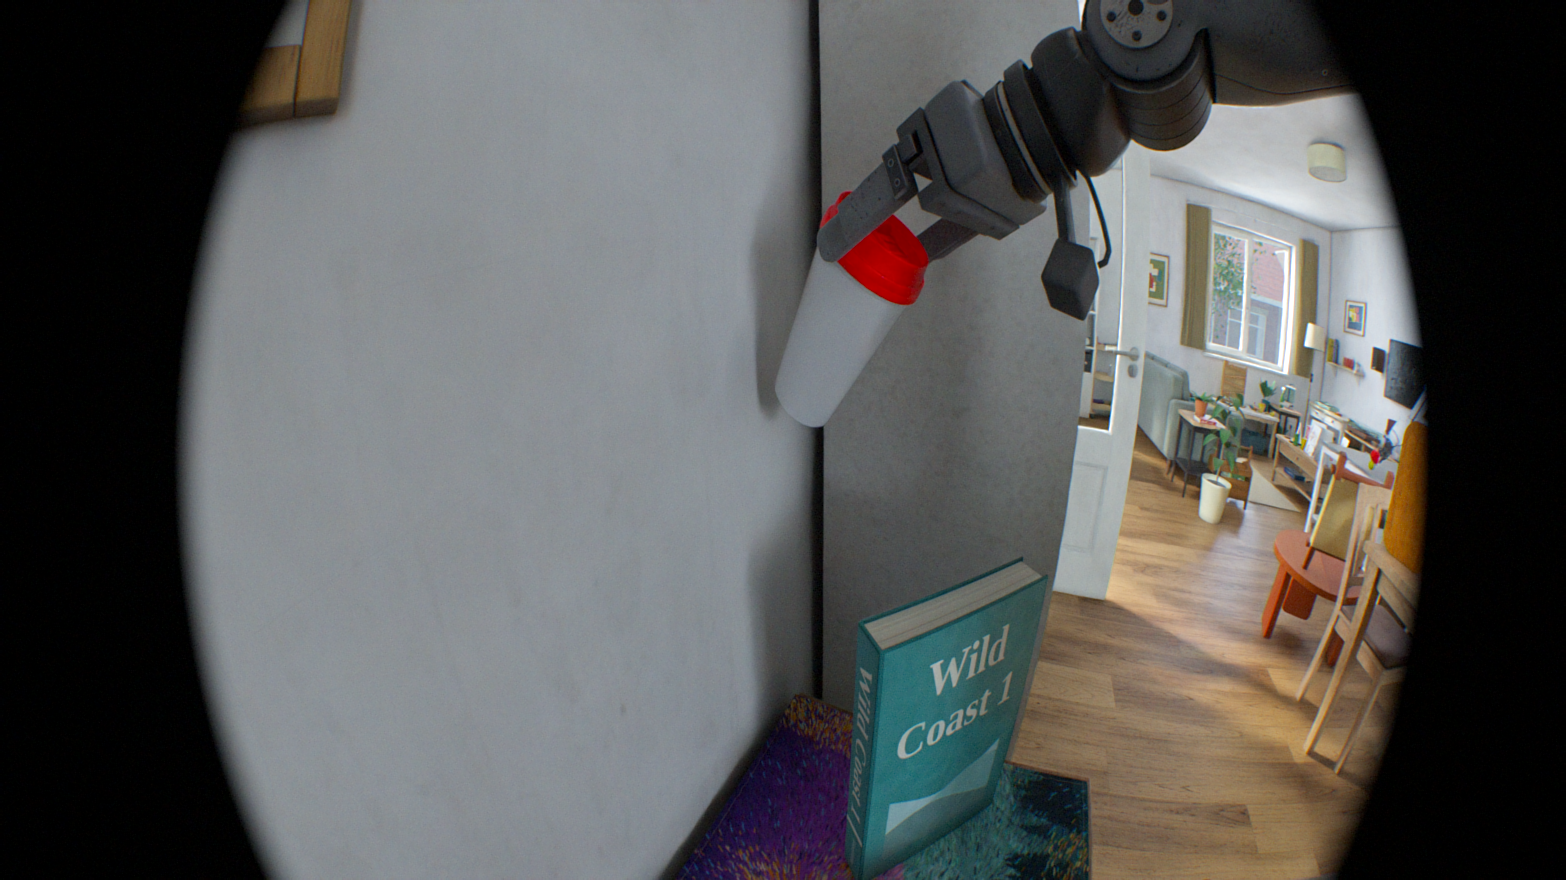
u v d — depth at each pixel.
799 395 0.373
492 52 0.154
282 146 0.070
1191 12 0.102
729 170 0.356
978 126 0.193
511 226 0.191
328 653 0.113
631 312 0.282
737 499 0.428
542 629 0.236
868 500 0.543
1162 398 3.508
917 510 0.515
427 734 0.161
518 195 0.191
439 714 0.169
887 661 0.271
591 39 0.208
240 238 0.062
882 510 0.537
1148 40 0.122
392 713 0.143
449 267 0.163
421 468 0.162
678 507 0.349
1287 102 0.093
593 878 0.270
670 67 0.272
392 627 0.147
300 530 0.103
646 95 0.259
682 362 0.336
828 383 0.358
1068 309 0.198
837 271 0.303
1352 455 1.479
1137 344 1.648
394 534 0.149
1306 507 2.466
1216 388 4.284
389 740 0.139
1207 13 0.096
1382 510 0.736
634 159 0.261
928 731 0.309
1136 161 1.448
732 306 0.387
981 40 0.354
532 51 0.175
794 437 0.526
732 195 0.365
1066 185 0.195
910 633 0.285
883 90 0.417
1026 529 0.456
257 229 0.069
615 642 0.294
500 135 0.173
